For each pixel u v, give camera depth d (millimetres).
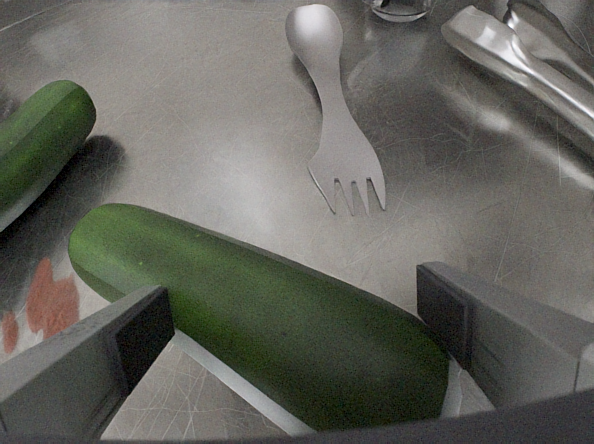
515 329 54
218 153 191
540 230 146
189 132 204
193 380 128
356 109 199
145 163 194
